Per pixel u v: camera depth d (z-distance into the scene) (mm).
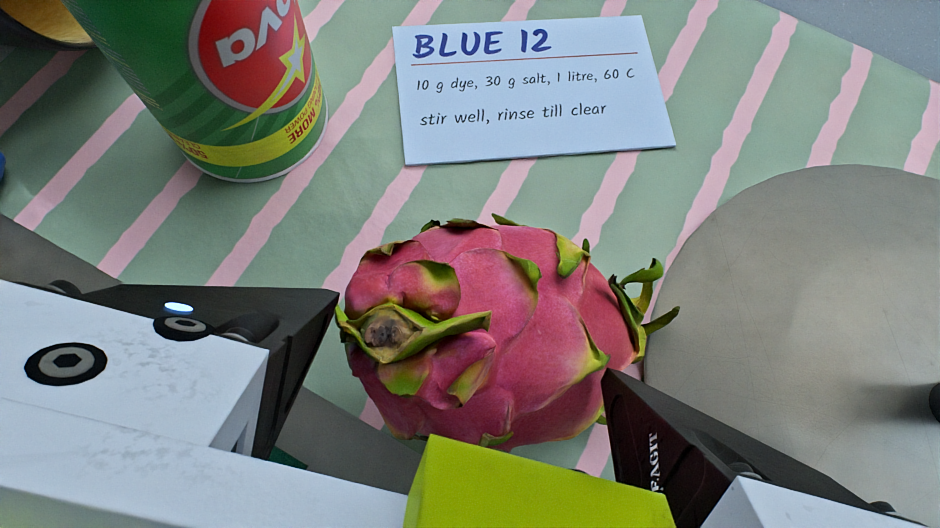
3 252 223
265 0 167
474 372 131
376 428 210
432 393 131
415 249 144
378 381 131
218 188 237
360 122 252
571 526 56
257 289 124
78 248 224
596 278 173
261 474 63
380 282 131
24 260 222
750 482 89
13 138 237
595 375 160
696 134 262
